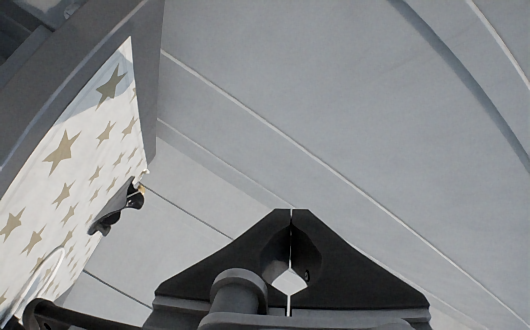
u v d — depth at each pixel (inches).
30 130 5.52
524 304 20.37
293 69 11.21
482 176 10.38
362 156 14.29
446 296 32.11
